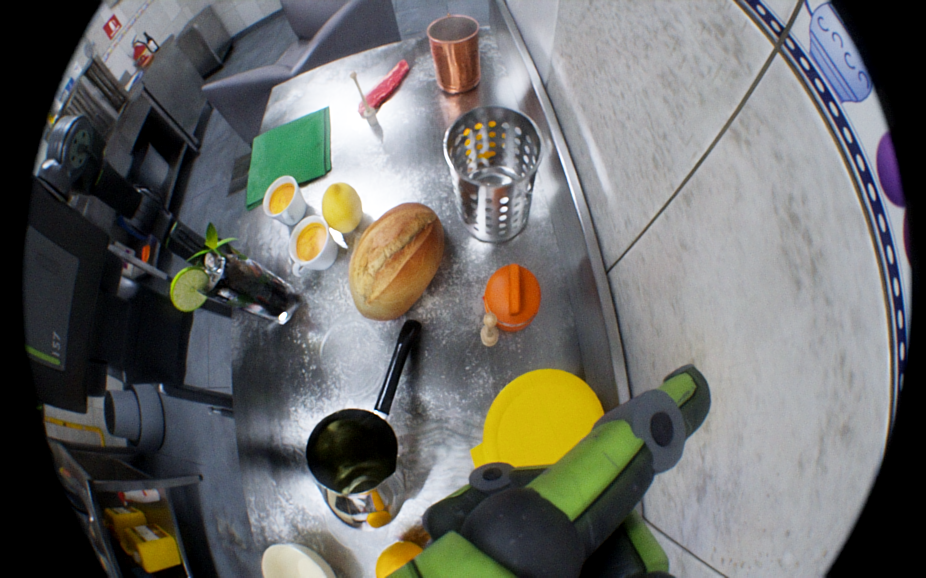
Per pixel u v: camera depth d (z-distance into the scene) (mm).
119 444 1034
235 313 427
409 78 526
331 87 543
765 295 108
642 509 254
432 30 431
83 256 206
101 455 764
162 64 1153
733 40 85
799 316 84
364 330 404
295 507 342
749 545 92
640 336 262
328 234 391
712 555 126
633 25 164
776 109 76
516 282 341
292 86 564
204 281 272
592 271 302
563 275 404
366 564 317
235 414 382
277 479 354
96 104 661
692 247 170
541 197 436
